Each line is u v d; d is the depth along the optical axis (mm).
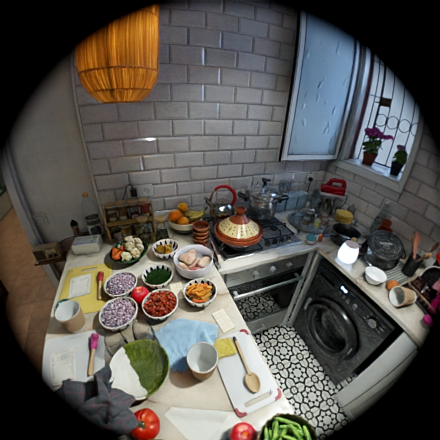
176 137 1244
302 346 1677
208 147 1345
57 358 646
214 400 600
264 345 1686
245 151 1459
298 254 1289
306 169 1750
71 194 1205
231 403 594
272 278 1321
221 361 702
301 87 1270
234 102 1254
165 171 1325
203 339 744
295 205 1753
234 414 564
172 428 522
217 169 1457
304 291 1572
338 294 1274
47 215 1207
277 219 1569
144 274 987
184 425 532
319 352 1509
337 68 1264
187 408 571
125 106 1050
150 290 972
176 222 1385
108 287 898
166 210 1479
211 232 1380
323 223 1477
